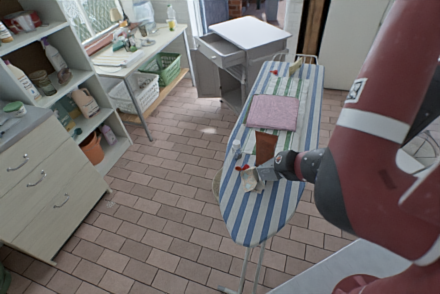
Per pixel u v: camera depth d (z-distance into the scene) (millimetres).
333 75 2584
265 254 1498
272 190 812
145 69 2623
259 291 1354
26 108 1331
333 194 382
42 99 1508
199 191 1883
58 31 1575
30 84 1440
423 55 323
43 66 1717
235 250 1532
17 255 1627
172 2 2526
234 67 2310
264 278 1400
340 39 2304
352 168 366
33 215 1332
